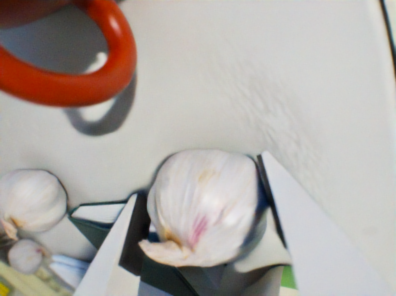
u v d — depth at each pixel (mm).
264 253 135
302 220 57
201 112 94
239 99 85
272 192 70
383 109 70
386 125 72
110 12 66
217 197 73
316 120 80
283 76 75
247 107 86
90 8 63
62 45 98
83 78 55
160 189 80
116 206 151
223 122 93
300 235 54
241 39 73
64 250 273
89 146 132
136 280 81
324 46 66
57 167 160
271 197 68
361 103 71
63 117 126
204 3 70
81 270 251
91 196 166
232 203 74
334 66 68
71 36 94
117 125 115
